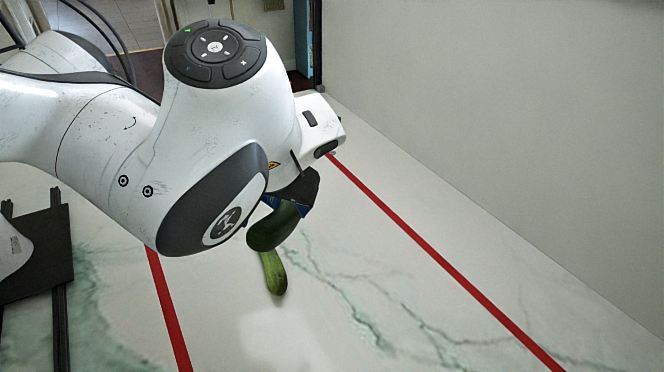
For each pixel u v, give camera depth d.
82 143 0.269
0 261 0.803
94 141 0.268
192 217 0.260
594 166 0.757
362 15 1.251
